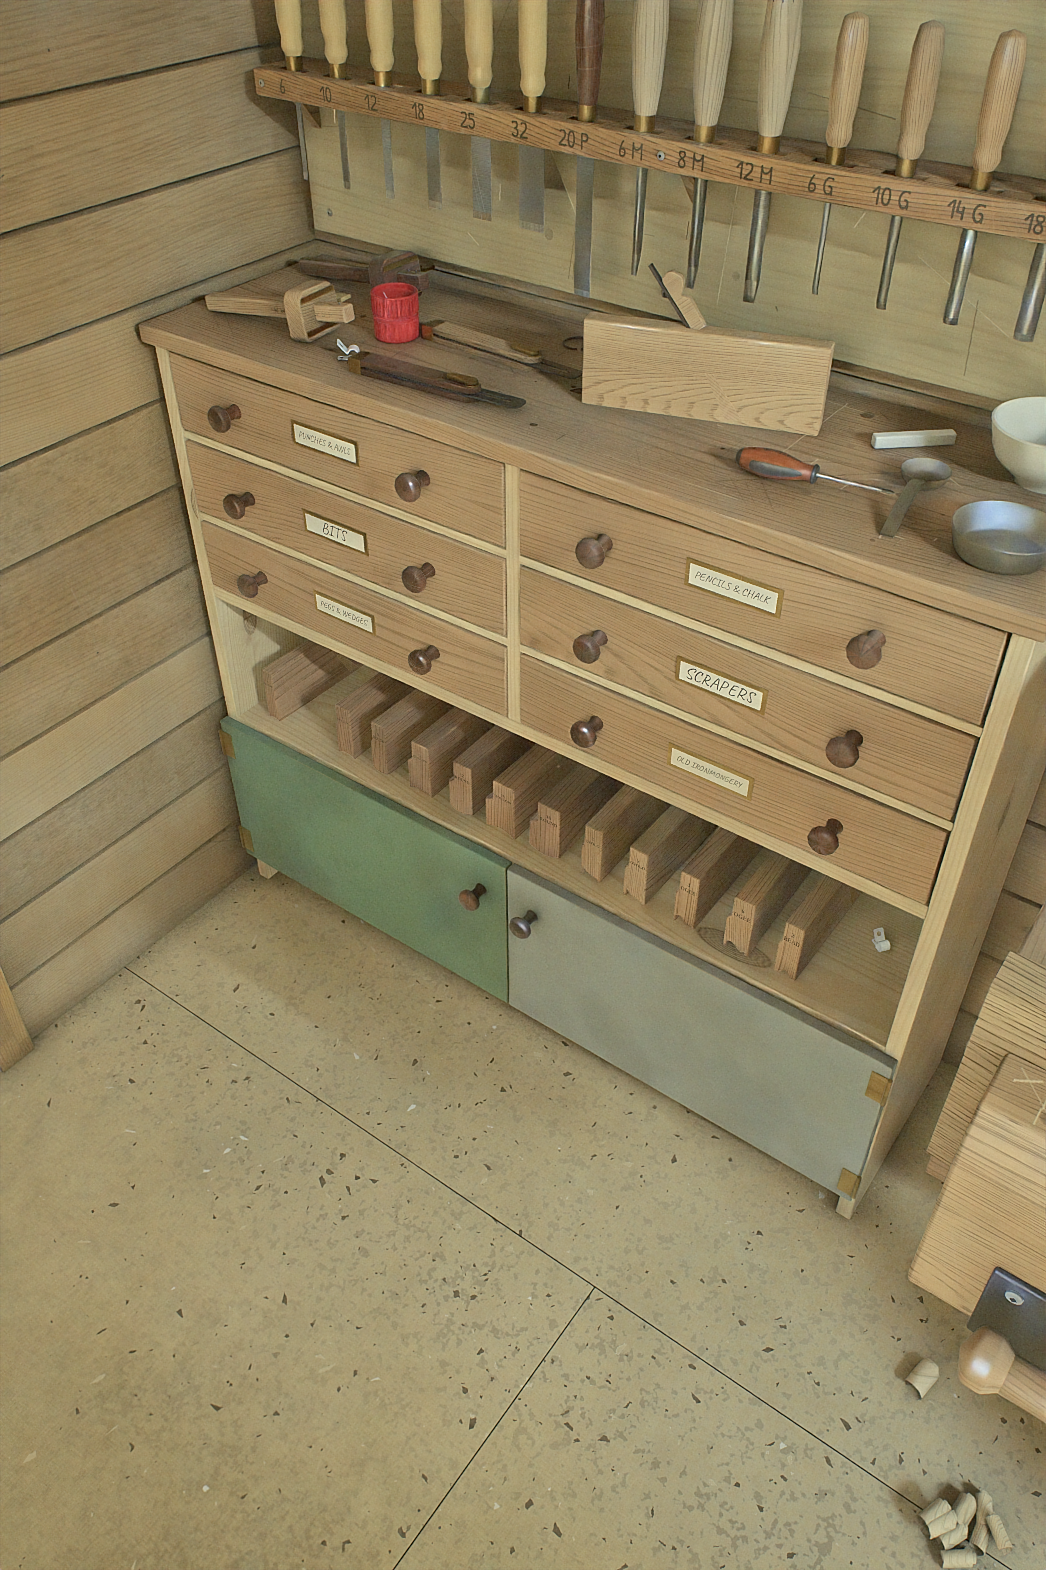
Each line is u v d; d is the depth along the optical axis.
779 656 1.141
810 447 1.177
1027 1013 0.644
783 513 1.079
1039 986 0.647
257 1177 1.590
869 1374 1.401
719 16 1.073
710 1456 1.334
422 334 1.382
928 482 1.093
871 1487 1.311
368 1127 1.647
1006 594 0.978
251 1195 1.571
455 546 1.318
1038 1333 0.680
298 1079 1.705
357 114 1.440
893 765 1.126
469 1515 1.290
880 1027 1.359
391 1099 1.681
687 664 1.208
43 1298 1.468
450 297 1.485
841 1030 1.367
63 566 1.483
